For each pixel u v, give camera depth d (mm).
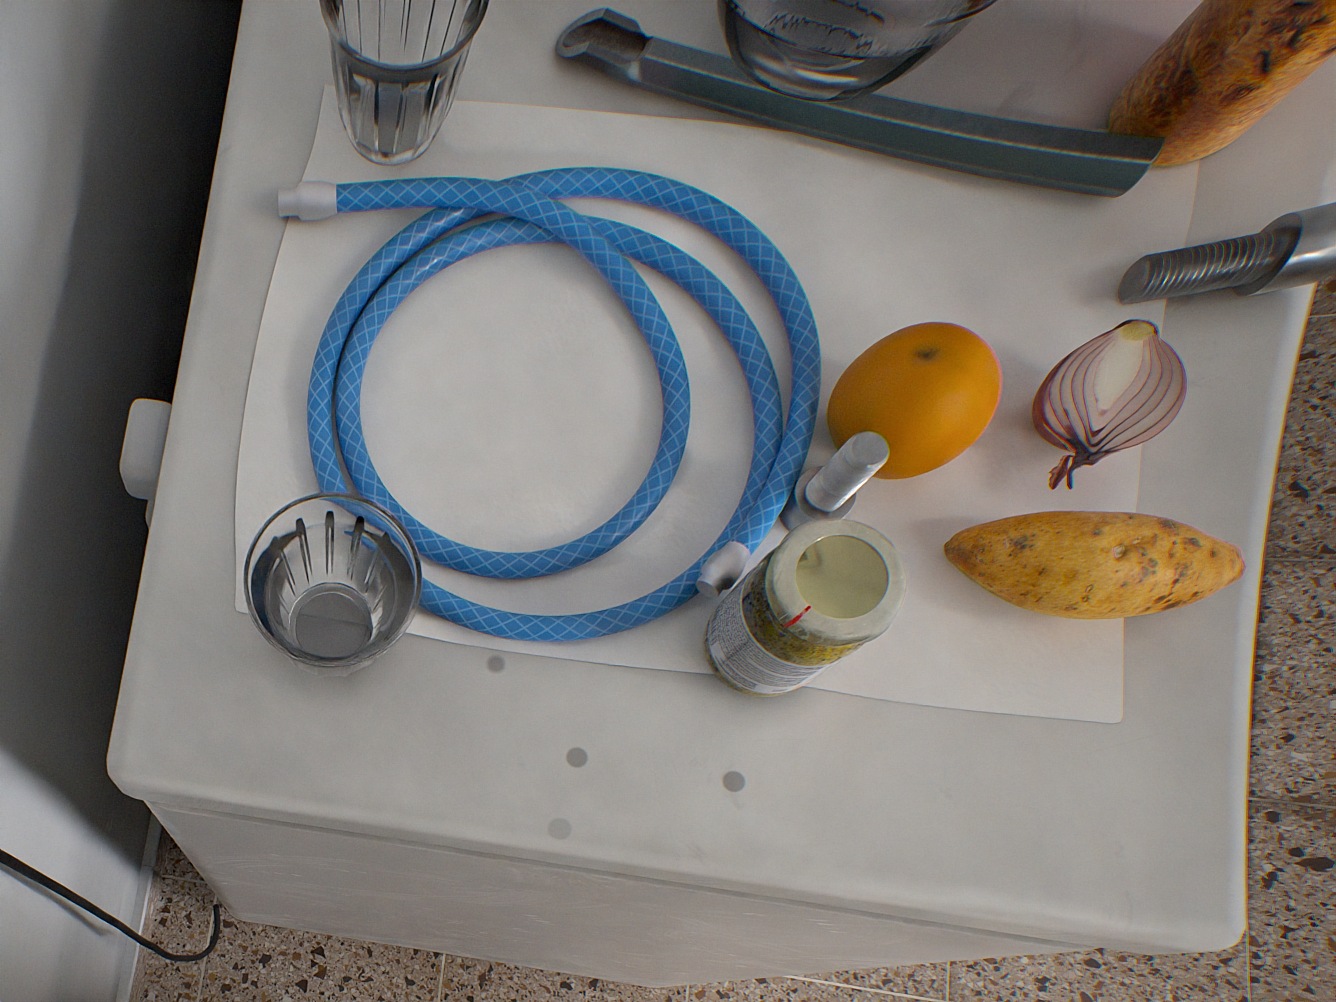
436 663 603
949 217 643
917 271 638
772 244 630
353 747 595
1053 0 663
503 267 643
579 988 1417
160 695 602
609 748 593
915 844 582
